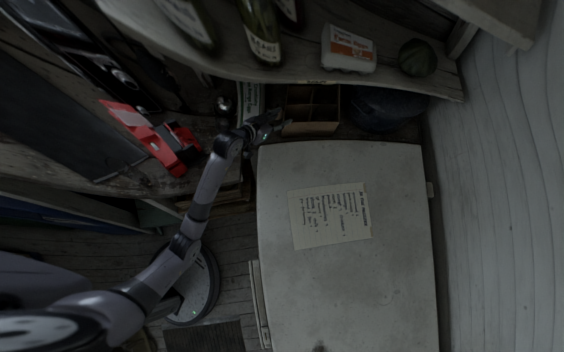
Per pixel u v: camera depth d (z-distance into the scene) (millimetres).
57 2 540
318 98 846
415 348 1039
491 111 682
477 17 414
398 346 1012
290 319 860
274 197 803
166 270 503
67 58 551
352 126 928
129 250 1259
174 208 1005
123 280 1260
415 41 543
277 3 477
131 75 582
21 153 597
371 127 900
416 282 1016
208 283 1305
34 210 863
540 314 686
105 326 373
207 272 1297
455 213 993
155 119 658
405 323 1014
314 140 832
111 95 604
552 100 483
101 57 550
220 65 465
